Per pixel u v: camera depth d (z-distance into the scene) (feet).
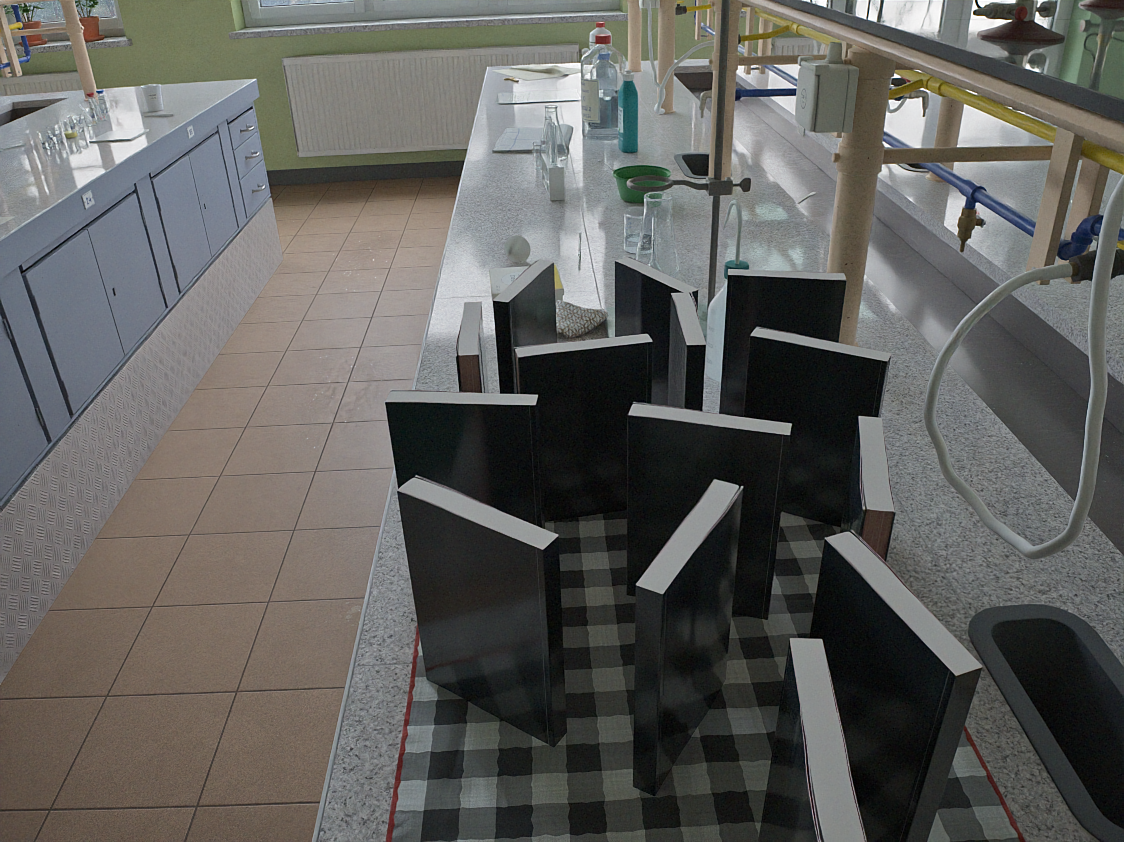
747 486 2.562
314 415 9.948
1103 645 2.623
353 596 7.272
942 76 3.047
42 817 5.464
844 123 3.808
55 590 7.322
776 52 17.525
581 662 2.660
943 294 5.904
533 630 2.196
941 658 1.698
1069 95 2.320
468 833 2.165
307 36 17.334
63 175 8.338
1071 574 2.926
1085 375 4.585
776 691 2.534
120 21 17.570
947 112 6.877
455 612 2.364
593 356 2.971
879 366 2.833
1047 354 4.938
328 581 7.445
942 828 2.125
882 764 1.967
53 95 12.860
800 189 8.174
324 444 9.393
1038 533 3.125
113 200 8.688
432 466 2.783
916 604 1.834
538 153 7.660
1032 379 4.823
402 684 2.607
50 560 7.274
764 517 2.598
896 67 3.799
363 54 17.183
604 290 5.252
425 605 2.432
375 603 2.921
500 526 2.117
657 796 2.240
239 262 12.421
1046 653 2.788
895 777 1.924
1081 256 2.815
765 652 2.667
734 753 2.346
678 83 11.482
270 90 17.818
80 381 7.920
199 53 17.382
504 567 2.148
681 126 9.164
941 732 1.742
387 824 2.196
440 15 17.914
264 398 10.341
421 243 15.048
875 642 1.909
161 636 6.905
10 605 6.669
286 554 7.778
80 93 12.869
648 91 11.017
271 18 17.776
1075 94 2.292
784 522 3.229
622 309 3.770
